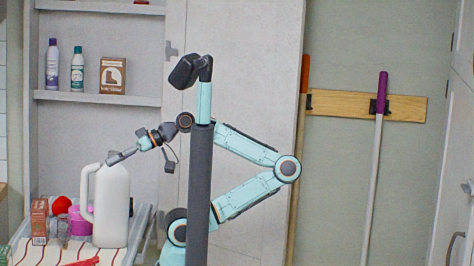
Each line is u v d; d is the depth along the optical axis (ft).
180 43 8.561
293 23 7.880
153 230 9.582
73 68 9.118
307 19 9.088
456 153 8.301
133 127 9.432
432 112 9.311
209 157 6.705
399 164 9.483
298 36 7.882
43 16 9.133
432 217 9.077
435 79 9.211
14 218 9.818
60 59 9.255
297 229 9.729
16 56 9.301
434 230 8.983
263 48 8.105
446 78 9.204
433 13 9.020
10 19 9.192
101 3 8.878
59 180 9.629
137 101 9.148
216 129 7.304
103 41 9.186
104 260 8.029
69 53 9.233
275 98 8.139
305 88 9.024
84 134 9.473
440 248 8.690
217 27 8.315
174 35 8.578
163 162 8.974
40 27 9.166
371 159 9.291
